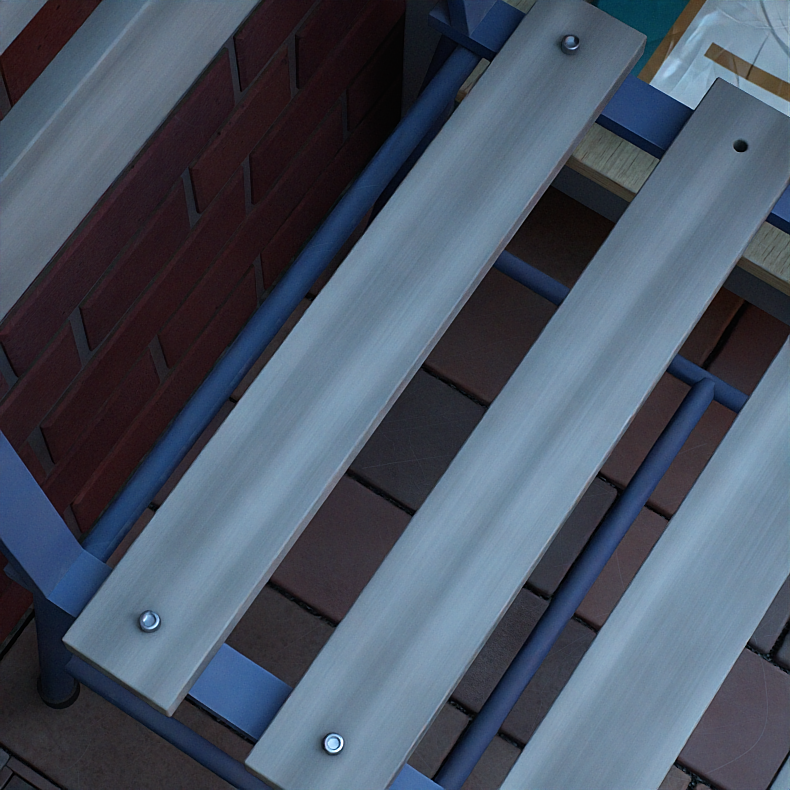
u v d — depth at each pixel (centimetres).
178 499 97.9
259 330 105.0
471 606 96.2
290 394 100.0
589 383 100.5
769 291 133.3
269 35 120.9
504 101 106.3
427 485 146.0
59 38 95.8
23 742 138.7
